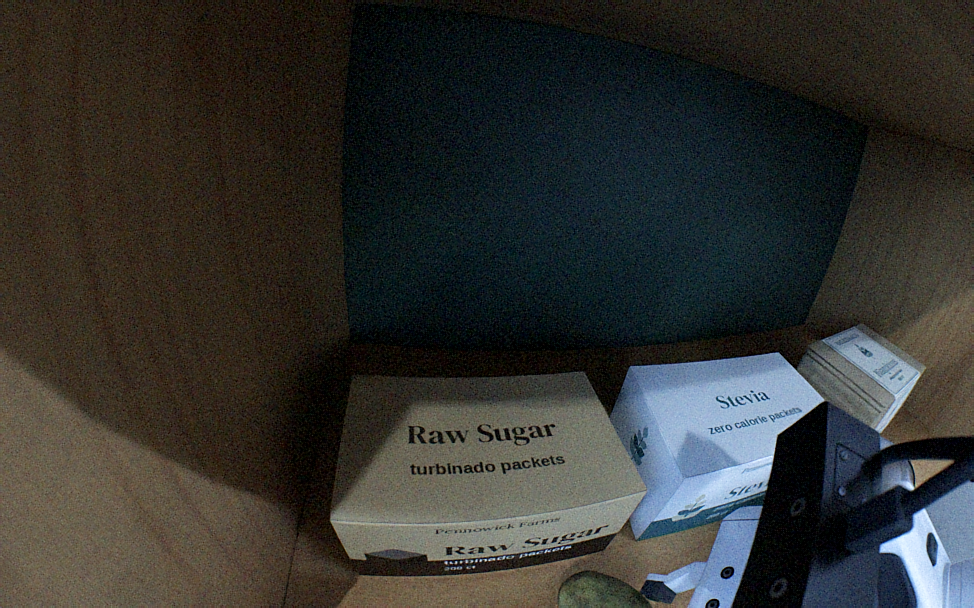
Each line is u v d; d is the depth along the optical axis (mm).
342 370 359
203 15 103
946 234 321
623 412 295
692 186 427
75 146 54
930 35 95
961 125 197
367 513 144
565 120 376
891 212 420
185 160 110
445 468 185
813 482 63
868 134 468
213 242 134
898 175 410
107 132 66
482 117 361
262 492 146
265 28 157
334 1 250
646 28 278
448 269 403
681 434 227
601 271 439
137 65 74
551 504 170
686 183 424
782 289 522
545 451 208
